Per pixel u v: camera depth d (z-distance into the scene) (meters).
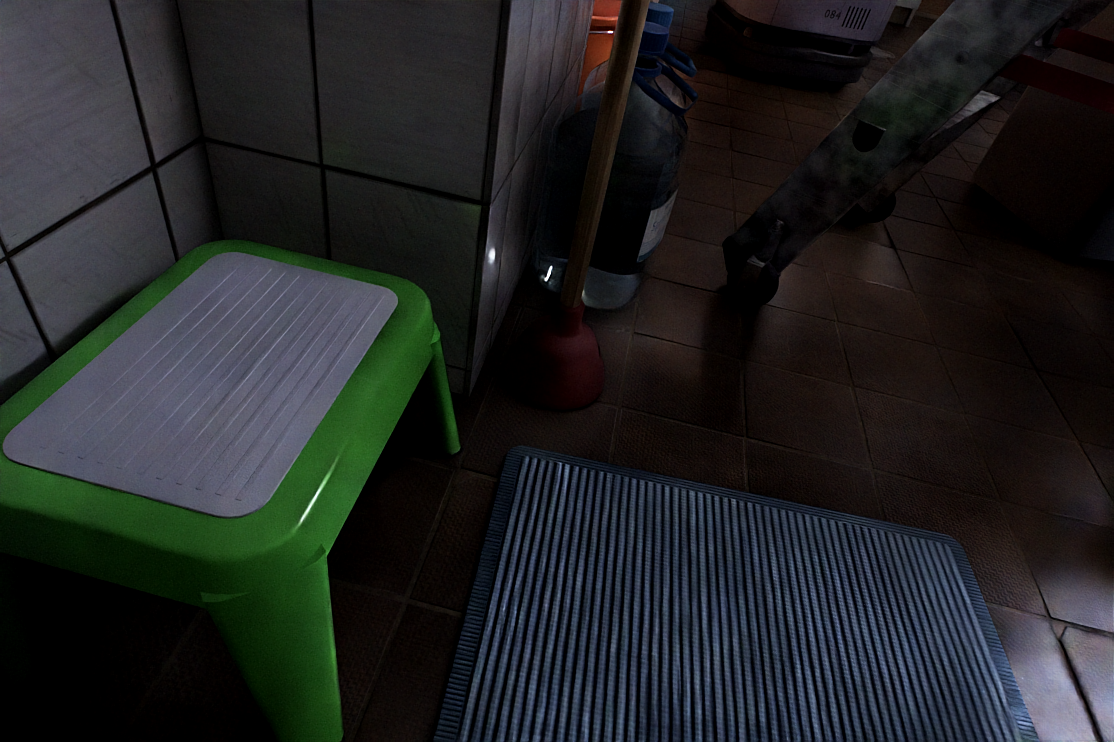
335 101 0.563
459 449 0.693
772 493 0.724
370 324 0.503
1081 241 1.265
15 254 0.450
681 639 0.574
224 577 0.353
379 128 0.571
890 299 1.084
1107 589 0.694
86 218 0.502
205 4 0.531
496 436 0.724
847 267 1.144
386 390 0.466
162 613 0.527
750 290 0.962
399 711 0.500
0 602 0.404
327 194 0.625
